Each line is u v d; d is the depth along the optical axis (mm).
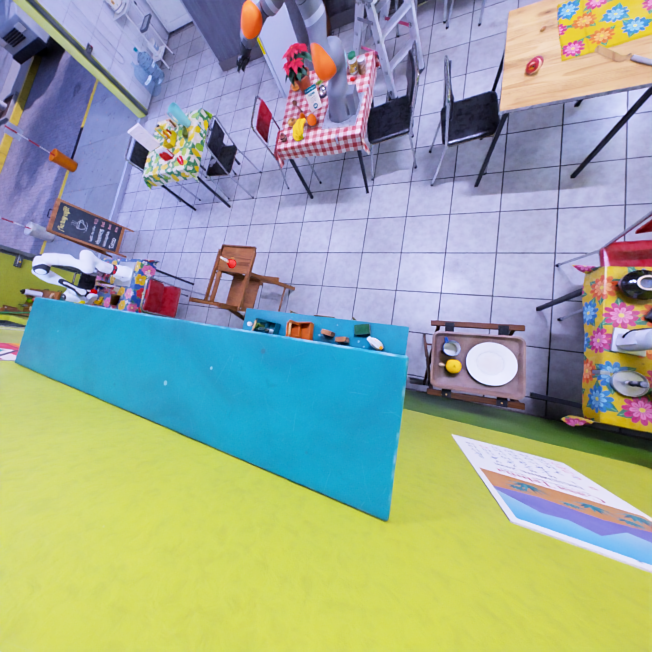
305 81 2014
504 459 635
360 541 273
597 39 1357
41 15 3255
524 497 441
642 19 1294
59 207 3318
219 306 1796
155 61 4452
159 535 236
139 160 3061
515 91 1474
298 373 389
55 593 174
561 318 1749
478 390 1234
